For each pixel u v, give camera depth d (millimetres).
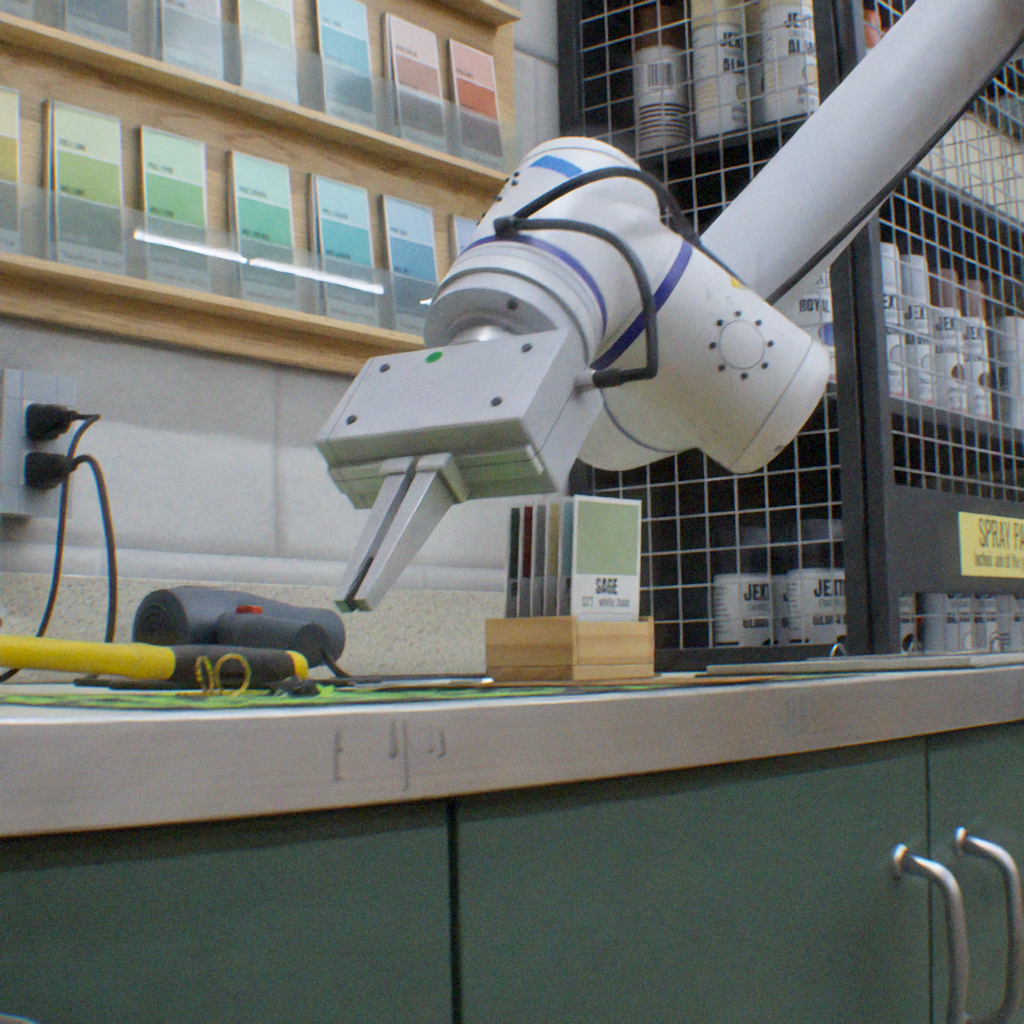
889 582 1628
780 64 1826
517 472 852
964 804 1068
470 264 940
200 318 1461
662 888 784
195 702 663
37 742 496
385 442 880
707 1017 802
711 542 2090
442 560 1707
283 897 594
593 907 740
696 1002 796
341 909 616
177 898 555
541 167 1008
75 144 1354
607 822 755
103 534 1368
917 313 1985
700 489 2084
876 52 1255
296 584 1539
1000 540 1877
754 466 1024
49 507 1266
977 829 1082
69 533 1340
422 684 1122
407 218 1683
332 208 1595
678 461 2051
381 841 638
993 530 1864
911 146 1226
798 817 893
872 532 1644
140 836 546
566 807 733
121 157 1407
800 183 1188
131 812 521
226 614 1285
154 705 624
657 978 773
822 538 1738
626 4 2082
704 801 821
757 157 1870
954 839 1049
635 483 1971
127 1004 531
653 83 1955
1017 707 1106
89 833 530
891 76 1229
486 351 901
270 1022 580
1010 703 1097
